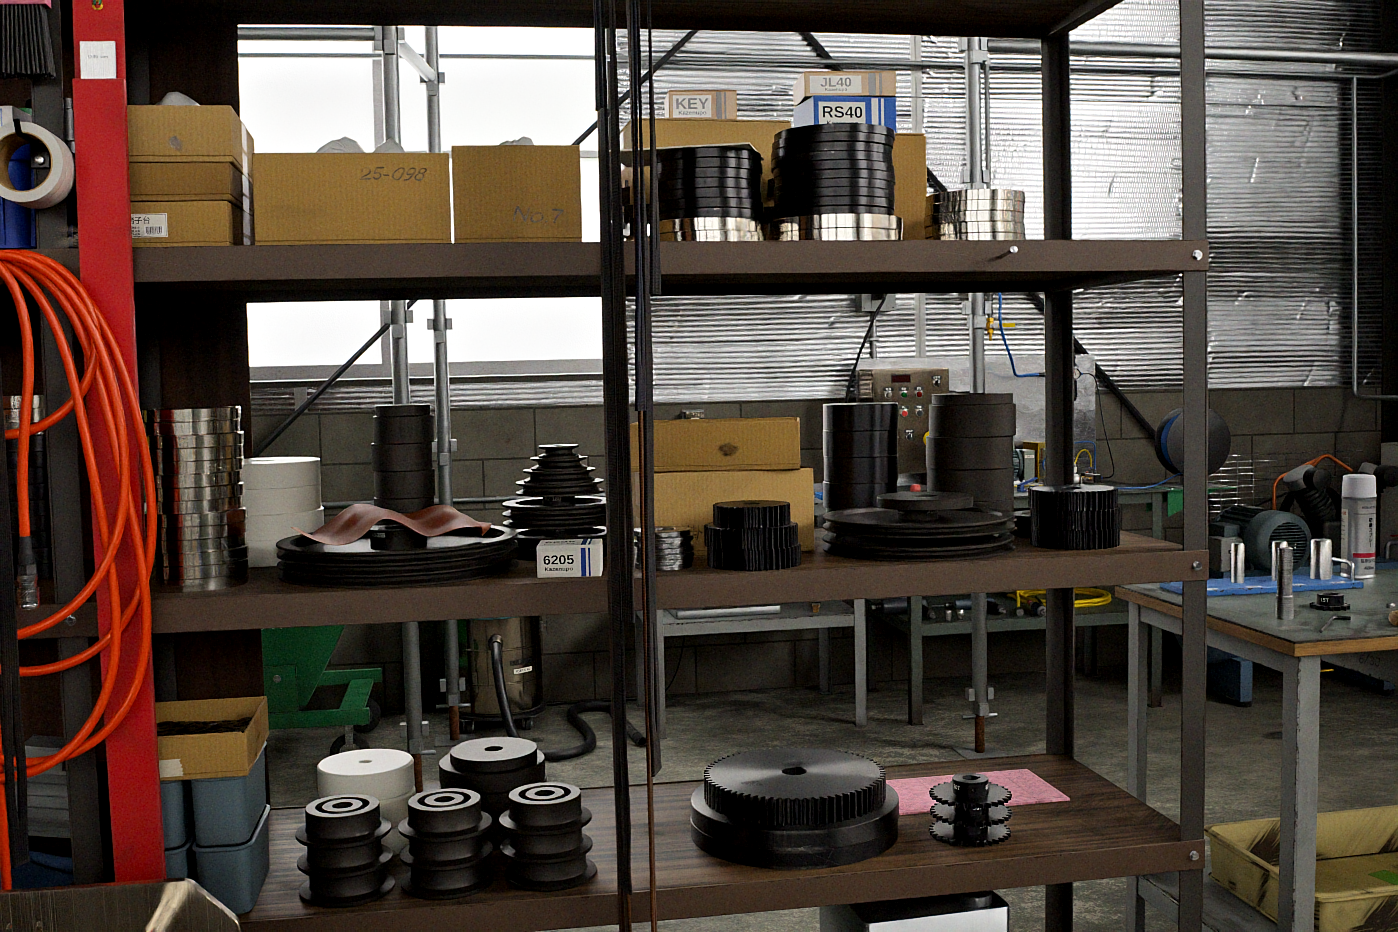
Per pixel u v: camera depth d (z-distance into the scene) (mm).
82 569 1807
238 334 2322
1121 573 2052
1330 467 5866
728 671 5472
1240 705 4997
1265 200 5738
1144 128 5626
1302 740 2150
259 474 2134
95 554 1781
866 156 1979
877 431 2355
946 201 2051
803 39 5365
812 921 3147
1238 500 5801
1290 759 2166
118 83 1747
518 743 2257
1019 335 5589
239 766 1869
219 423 1906
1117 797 2333
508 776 2152
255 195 1828
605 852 2129
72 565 1805
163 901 1415
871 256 1957
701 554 2157
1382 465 5138
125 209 1759
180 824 1879
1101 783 2415
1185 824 2102
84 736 1732
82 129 1743
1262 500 5820
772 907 1993
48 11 1756
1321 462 5857
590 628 5369
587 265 1891
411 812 1968
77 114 1741
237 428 1948
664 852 2123
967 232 2033
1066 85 2503
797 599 1970
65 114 2088
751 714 5101
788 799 2058
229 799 1878
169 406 2310
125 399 1775
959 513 2240
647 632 1802
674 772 4374
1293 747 2157
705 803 2170
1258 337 5770
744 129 2193
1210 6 5643
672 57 5217
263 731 2036
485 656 4820
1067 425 2556
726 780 2155
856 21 2462
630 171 2175
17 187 1796
